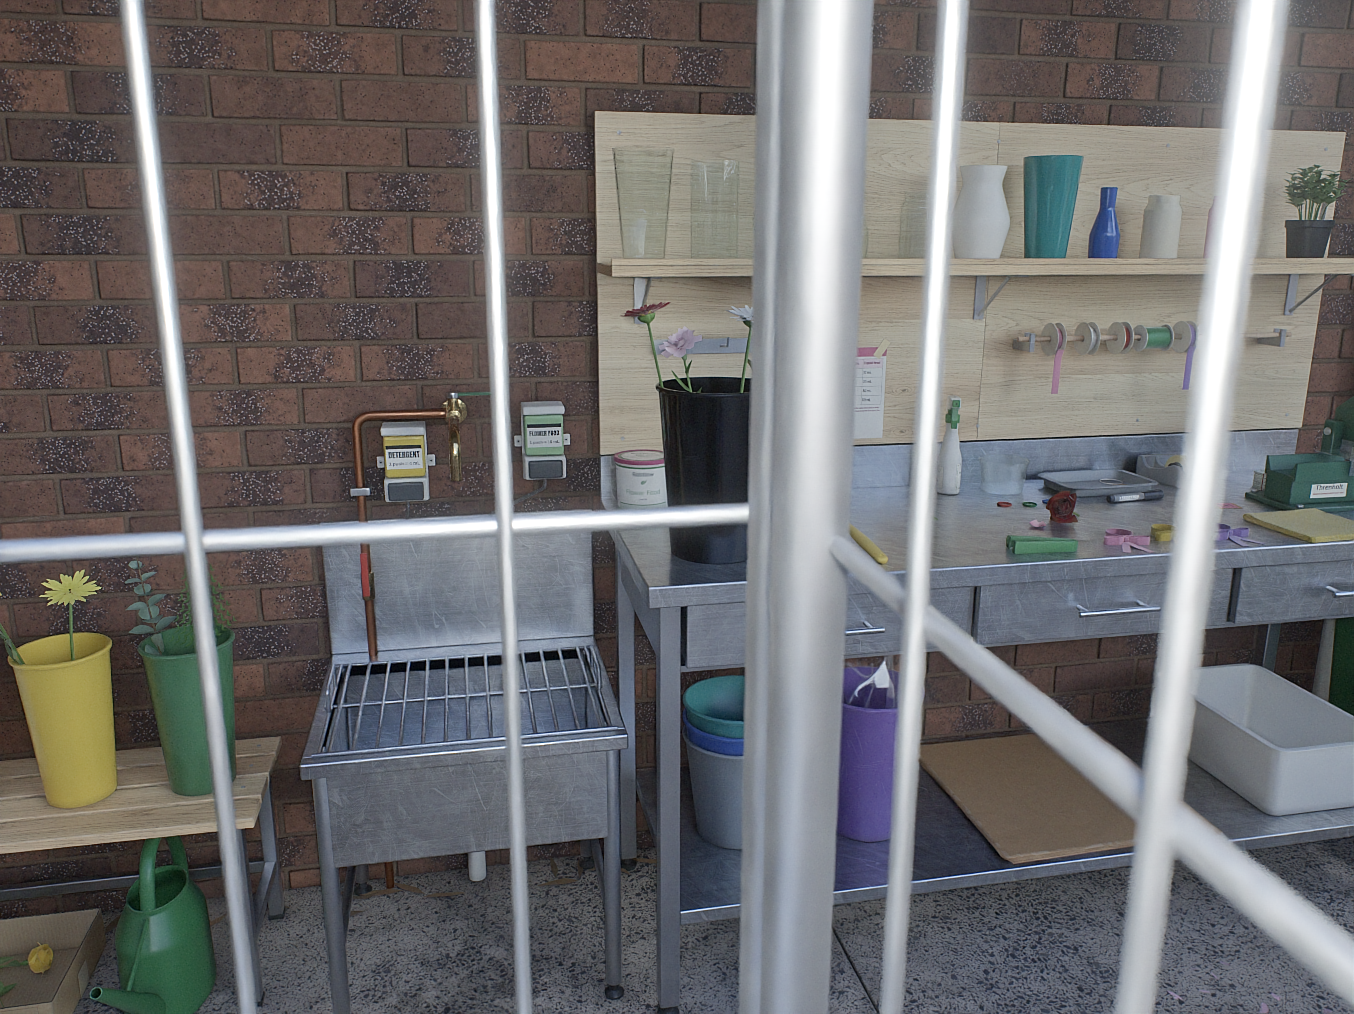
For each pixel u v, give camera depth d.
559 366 2.291
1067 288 2.472
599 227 2.215
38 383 2.083
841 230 0.256
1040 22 2.327
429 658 2.286
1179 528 0.134
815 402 0.266
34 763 2.172
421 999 2.108
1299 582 2.113
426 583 2.328
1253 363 2.627
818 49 0.246
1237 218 0.123
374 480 2.267
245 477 2.208
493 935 2.300
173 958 2.008
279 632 2.303
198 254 2.093
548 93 2.151
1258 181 0.123
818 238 0.257
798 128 0.253
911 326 2.414
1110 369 2.547
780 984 0.310
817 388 0.265
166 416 2.147
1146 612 2.003
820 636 0.281
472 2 2.081
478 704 2.352
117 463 2.156
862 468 2.482
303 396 2.195
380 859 1.938
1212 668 2.700
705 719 2.115
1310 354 2.655
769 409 0.291
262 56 2.027
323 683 2.179
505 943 2.274
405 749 1.899
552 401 2.294
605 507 2.308
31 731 1.966
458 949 2.255
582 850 2.535
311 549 2.281
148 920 1.994
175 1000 2.022
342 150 2.096
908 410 2.463
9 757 2.254
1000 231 2.243
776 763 0.296
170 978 2.008
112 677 2.252
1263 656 2.785
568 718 2.406
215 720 0.286
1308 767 2.309
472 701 2.347
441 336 2.223
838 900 2.067
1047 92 2.370
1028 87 2.358
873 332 2.398
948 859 2.169
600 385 2.297
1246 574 2.081
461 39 2.091
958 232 2.264
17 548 0.268
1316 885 2.491
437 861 2.516
